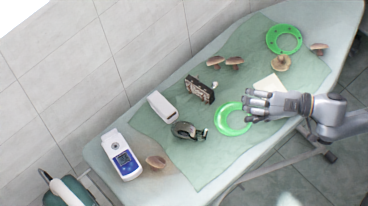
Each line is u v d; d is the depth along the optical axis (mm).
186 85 1979
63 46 1700
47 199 1868
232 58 1971
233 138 1892
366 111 1881
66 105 1884
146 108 1990
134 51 1929
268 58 1994
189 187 1848
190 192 1841
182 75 2022
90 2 1655
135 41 1899
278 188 2671
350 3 2032
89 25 1713
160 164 1855
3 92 1663
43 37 1626
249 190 2691
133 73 2005
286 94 1773
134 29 1856
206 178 1849
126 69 1965
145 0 1800
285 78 1951
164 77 2144
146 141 1940
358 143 2694
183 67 2035
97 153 1951
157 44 1986
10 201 2030
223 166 1857
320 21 2021
